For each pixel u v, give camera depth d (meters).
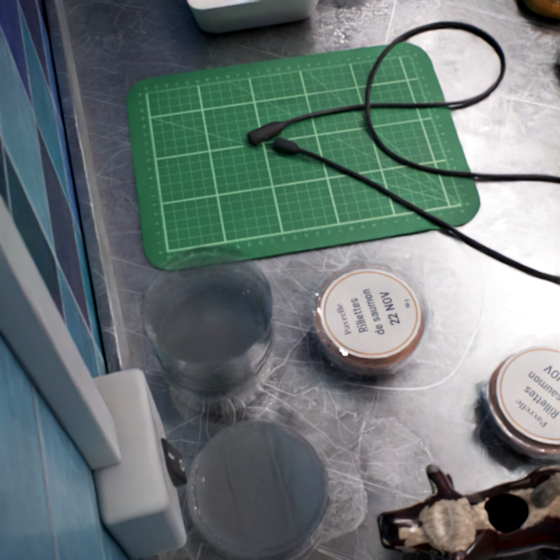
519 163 0.806
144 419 0.455
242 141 0.816
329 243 0.761
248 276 0.749
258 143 0.810
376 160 0.805
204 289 0.743
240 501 0.654
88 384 0.383
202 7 0.905
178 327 0.725
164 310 0.733
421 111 0.833
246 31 0.889
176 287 0.744
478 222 0.774
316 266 0.753
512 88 0.850
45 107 0.626
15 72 0.504
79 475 0.402
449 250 0.760
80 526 0.372
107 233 0.770
